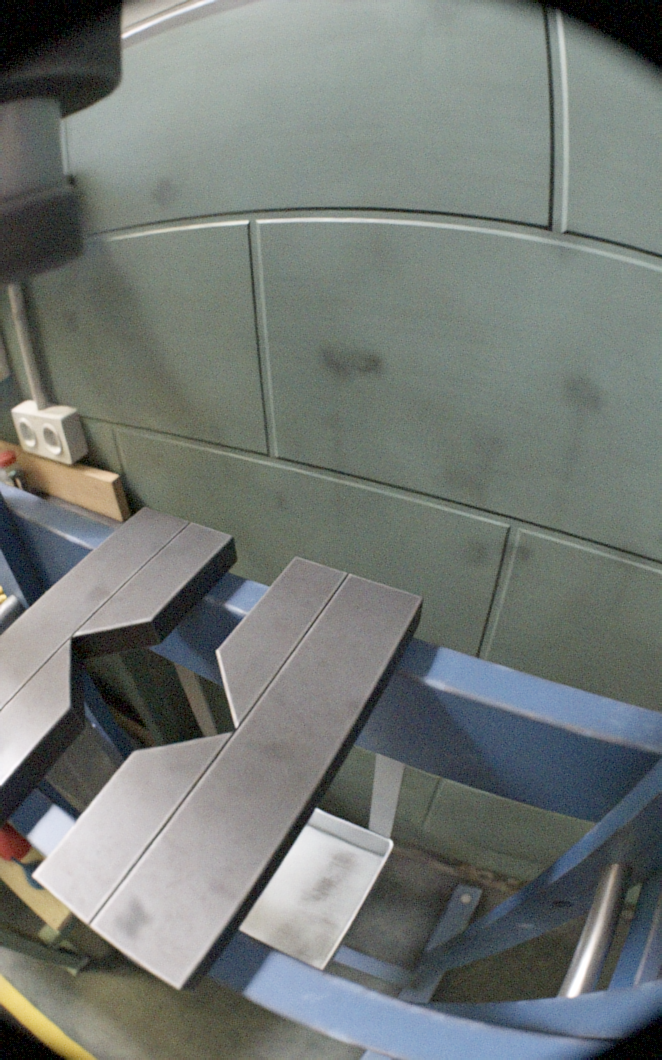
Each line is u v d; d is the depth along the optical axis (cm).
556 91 21.7
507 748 26.8
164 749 21.3
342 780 93.6
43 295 55.3
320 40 25.2
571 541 42.9
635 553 40.1
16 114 7.9
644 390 32.2
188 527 33.8
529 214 28.9
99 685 134.5
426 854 101.2
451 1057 11.4
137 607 28.2
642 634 44.1
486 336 36.3
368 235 35.4
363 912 97.8
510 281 32.7
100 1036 65.5
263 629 26.9
